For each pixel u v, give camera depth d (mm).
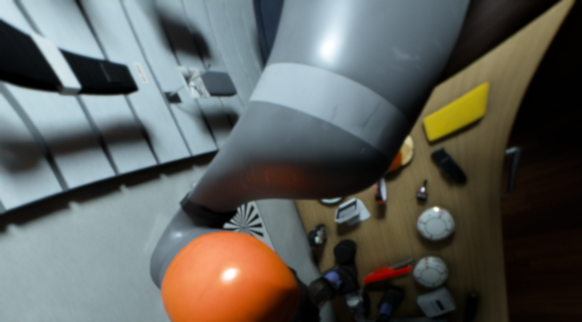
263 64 941
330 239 1036
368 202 911
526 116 1211
